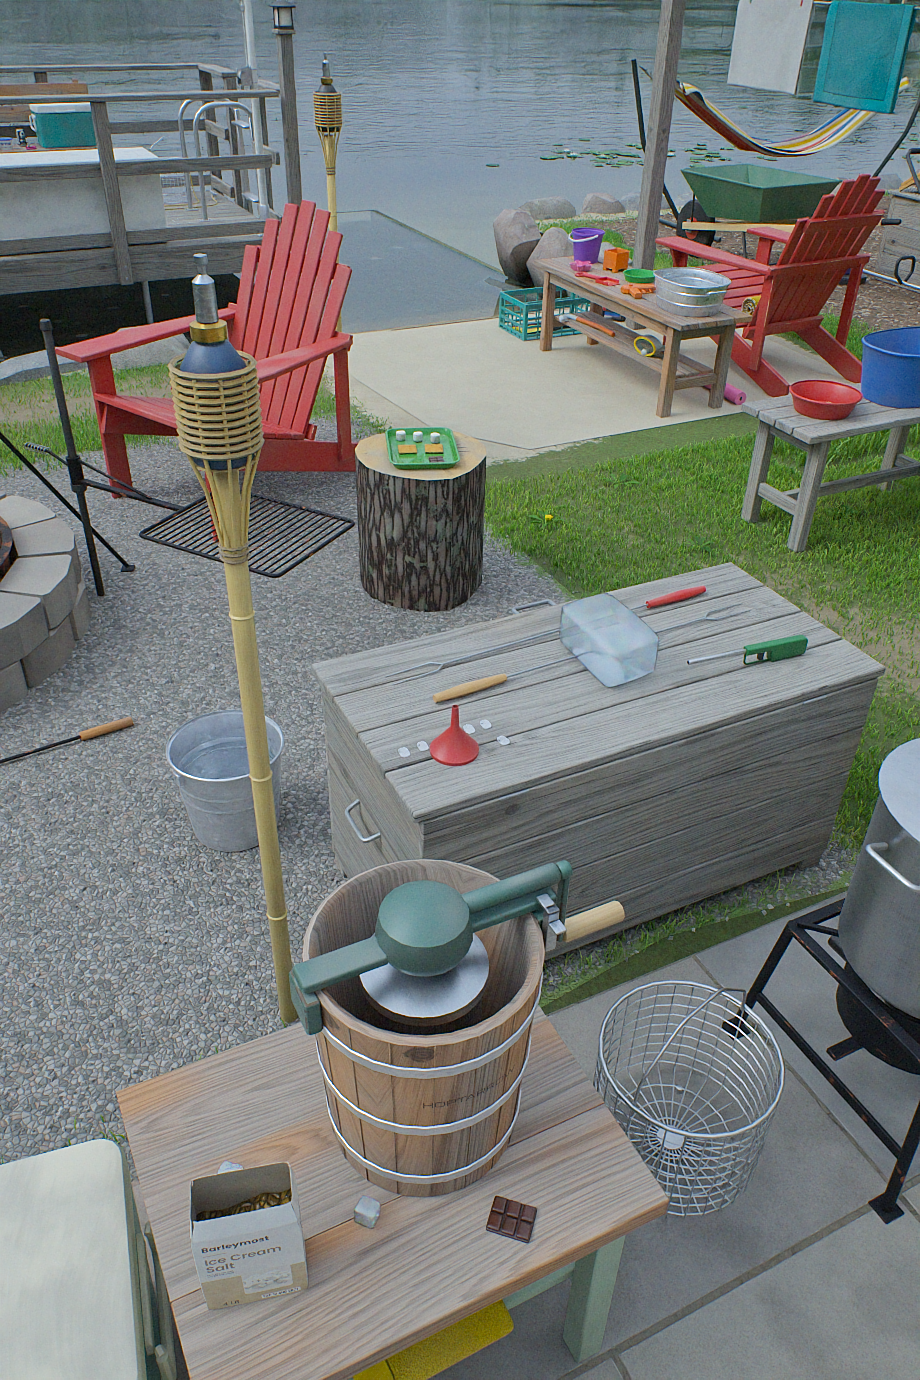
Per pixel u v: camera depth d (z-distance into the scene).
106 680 3.045
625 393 5.161
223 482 1.409
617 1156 1.370
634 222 8.577
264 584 3.528
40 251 7.281
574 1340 1.567
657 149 5.515
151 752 2.776
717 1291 1.678
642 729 1.968
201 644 3.214
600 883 2.109
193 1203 1.180
